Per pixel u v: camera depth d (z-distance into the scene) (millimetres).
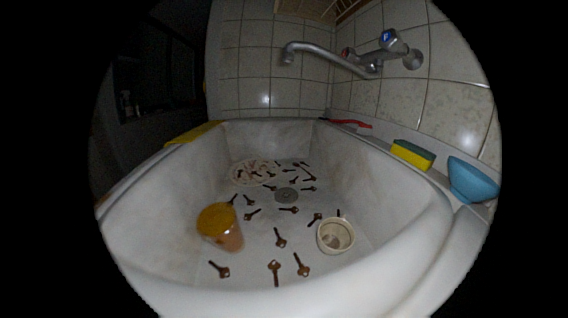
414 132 187
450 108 104
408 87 189
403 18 108
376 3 142
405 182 139
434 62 103
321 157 435
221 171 357
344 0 236
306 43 162
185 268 95
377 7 149
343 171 307
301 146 536
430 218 61
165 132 982
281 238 212
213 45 310
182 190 154
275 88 492
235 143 455
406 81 188
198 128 302
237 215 254
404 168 149
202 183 229
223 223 226
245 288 116
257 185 339
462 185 60
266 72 447
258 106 512
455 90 83
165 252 76
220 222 227
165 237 87
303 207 296
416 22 87
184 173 167
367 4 171
